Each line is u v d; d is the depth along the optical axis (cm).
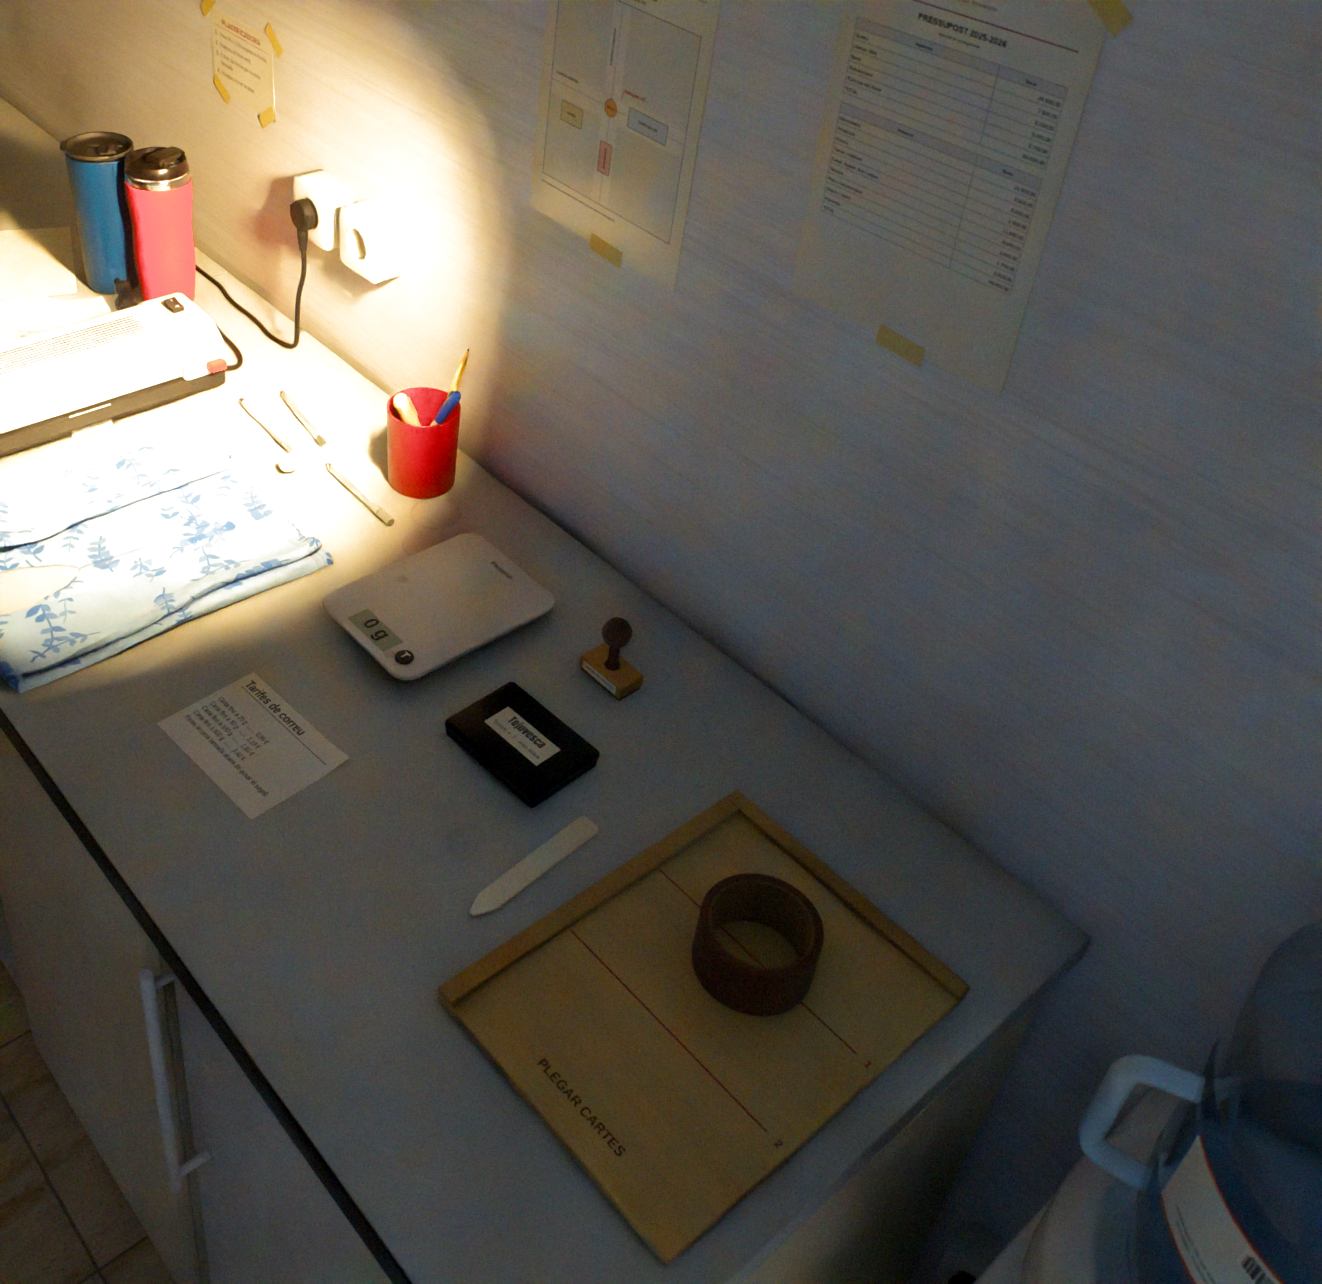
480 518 155.6
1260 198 86.2
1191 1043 112.2
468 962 109.1
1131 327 95.7
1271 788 99.1
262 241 189.6
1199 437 94.5
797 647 133.1
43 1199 180.9
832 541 124.8
